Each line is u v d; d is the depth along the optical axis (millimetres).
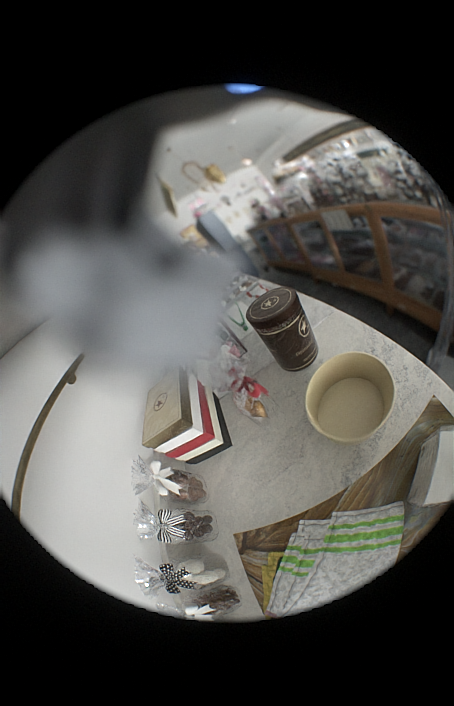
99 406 263
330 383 255
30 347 155
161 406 287
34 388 139
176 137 1060
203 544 166
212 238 2869
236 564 114
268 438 276
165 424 244
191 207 2309
